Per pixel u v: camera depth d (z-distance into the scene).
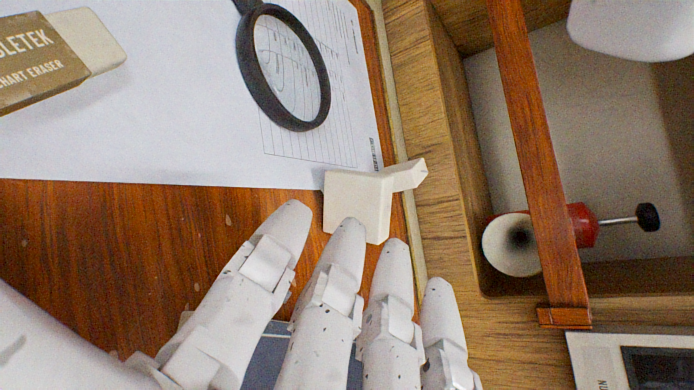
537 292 0.360
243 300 0.062
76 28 0.114
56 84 0.105
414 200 0.409
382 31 0.426
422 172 0.306
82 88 0.122
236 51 0.190
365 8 0.390
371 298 0.099
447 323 0.100
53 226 0.109
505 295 0.367
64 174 0.113
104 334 0.115
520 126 0.334
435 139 0.397
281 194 0.205
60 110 0.115
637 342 0.272
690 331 0.263
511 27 0.342
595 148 0.506
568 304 0.308
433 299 0.109
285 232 0.085
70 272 0.110
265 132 0.202
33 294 0.101
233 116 0.183
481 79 0.600
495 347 0.354
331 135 0.268
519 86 0.336
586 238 0.424
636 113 0.481
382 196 0.205
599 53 0.507
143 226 0.132
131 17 0.144
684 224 0.451
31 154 0.107
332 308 0.075
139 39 0.145
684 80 0.455
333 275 0.088
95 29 0.119
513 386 0.343
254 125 0.195
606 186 0.498
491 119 0.589
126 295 0.123
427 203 0.400
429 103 0.402
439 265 0.389
